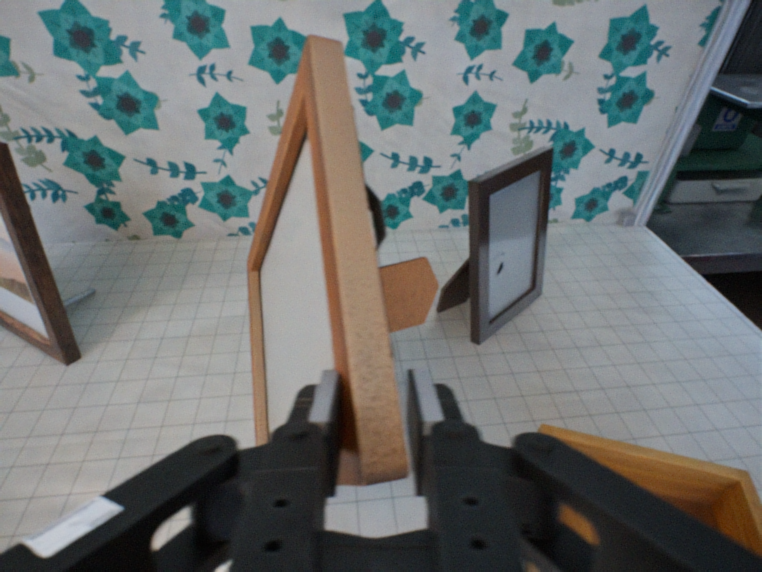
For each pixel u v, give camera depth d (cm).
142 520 7.5
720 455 38.2
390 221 64.9
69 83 48.3
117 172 55.3
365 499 34.4
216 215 60.9
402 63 51.2
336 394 12.3
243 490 7.6
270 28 47.4
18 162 53.0
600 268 59.6
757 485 36.1
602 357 46.9
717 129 99.5
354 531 32.6
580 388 43.6
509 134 58.4
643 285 56.9
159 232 61.5
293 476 7.8
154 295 52.7
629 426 40.3
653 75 55.6
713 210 99.9
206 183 57.7
